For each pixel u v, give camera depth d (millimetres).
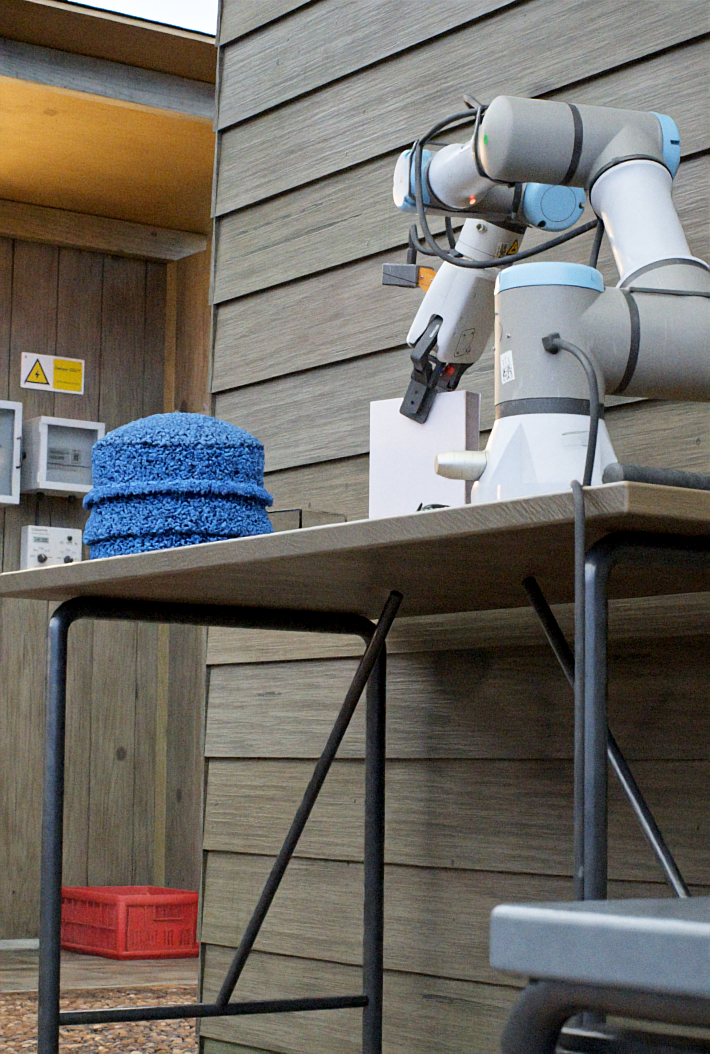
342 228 2720
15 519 5950
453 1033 2417
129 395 6197
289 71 2851
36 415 6015
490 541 1670
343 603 2318
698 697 2140
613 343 1723
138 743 6117
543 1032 882
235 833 2816
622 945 833
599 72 2330
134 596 2261
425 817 2489
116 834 6051
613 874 2216
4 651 5896
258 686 2805
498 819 2381
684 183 2215
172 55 5196
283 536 1839
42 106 5411
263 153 2892
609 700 2247
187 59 5224
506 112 1871
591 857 1537
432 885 2474
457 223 2518
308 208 2793
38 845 5906
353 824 2603
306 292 2784
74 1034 4009
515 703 2373
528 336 1714
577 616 1496
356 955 2574
